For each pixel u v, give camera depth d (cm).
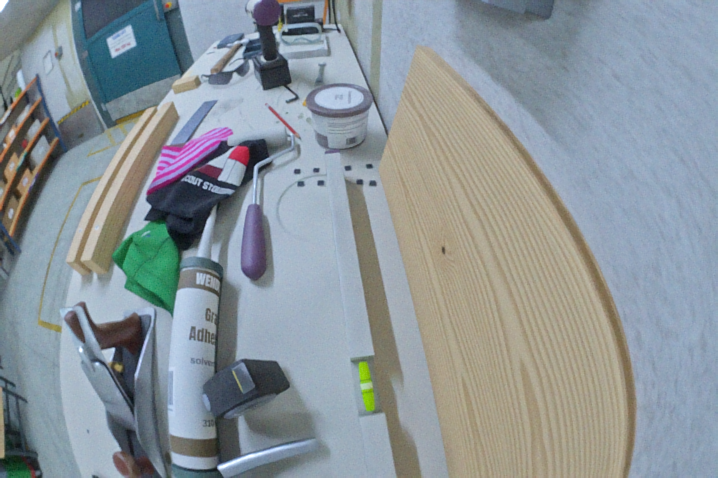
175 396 17.9
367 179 40.3
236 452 19.3
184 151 42.1
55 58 89.1
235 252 32.6
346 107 37.9
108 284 28.5
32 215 136.9
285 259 32.2
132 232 34.0
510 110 15.6
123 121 210.0
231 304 28.6
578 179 10.9
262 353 25.6
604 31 6.0
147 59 166.2
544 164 13.4
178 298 23.6
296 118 50.2
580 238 10.6
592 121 9.2
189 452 15.1
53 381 62.3
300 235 34.3
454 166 20.6
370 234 34.5
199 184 35.5
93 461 11.3
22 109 84.4
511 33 13.0
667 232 5.6
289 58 70.8
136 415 16.7
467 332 18.7
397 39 36.0
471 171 18.4
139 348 23.6
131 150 39.7
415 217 28.3
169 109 49.2
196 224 31.0
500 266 15.5
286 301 29.1
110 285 28.5
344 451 20.2
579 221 11.2
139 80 179.7
